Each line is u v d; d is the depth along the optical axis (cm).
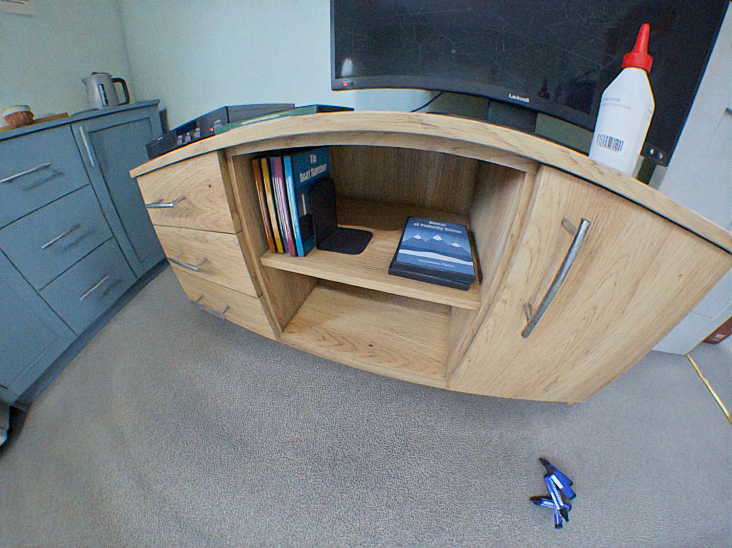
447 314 60.7
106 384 39.2
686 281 11.9
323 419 45.5
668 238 11.6
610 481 20.4
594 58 13.5
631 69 6.9
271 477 33.0
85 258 45.8
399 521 26.6
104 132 39.6
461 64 24.9
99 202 47.7
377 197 64.7
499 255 27.1
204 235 39.6
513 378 36.3
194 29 37.6
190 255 46.8
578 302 22.5
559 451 31.4
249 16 35.2
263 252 43.3
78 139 30.9
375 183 62.2
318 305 63.8
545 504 22.2
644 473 17.4
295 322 58.7
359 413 46.9
